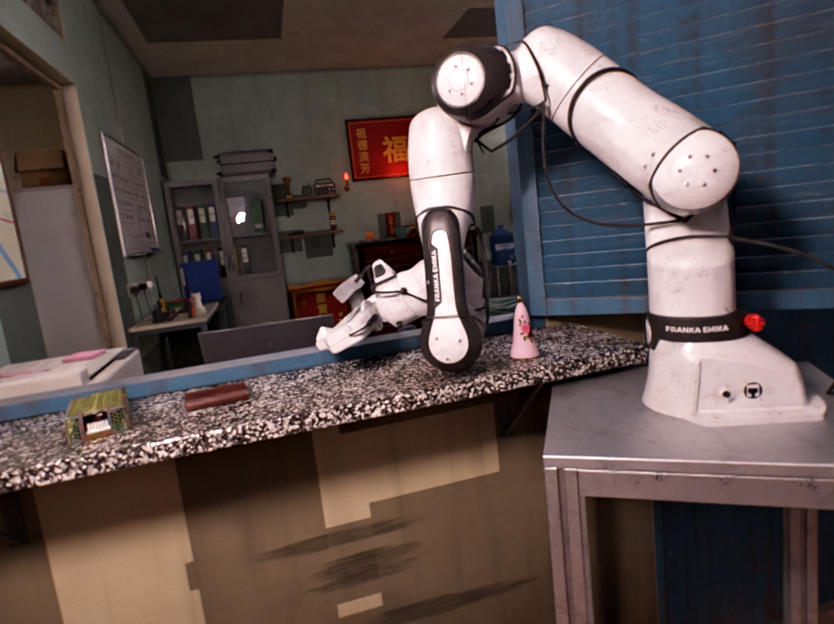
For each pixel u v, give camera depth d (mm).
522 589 1233
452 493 1159
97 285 2804
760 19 889
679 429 699
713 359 706
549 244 1099
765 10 880
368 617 1142
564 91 730
